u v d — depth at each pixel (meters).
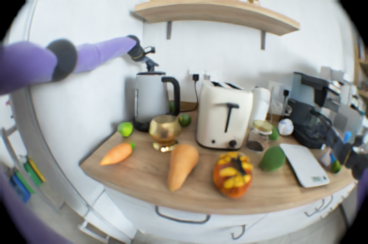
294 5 0.264
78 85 0.266
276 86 0.540
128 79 0.528
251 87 0.590
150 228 0.512
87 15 0.194
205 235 0.418
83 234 0.490
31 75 0.073
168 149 0.365
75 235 0.439
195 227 0.366
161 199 0.216
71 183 0.245
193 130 0.485
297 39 0.380
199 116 0.367
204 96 0.327
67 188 0.224
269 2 0.328
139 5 0.336
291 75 0.492
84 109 0.307
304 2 0.206
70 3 0.112
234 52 0.532
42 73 0.094
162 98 0.438
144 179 0.259
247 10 0.285
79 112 0.288
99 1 0.202
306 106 0.423
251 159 0.329
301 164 0.255
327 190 0.143
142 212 0.382
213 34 0.511
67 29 0.156
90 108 0.333
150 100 0.417
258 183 0.244
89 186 0.323
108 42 0.244
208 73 0.602
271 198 0.197
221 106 0.308
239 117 0.311
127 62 0.489
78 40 0.211
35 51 0.061
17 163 0.079
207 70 0.597
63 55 0.121
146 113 0.432
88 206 0.322
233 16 0.372
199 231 0.390
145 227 0.527
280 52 0.458
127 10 0.355
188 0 0.307
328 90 0.221
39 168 0.140
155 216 0.373
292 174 0.248
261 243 0.522
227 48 0.530
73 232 0.454
